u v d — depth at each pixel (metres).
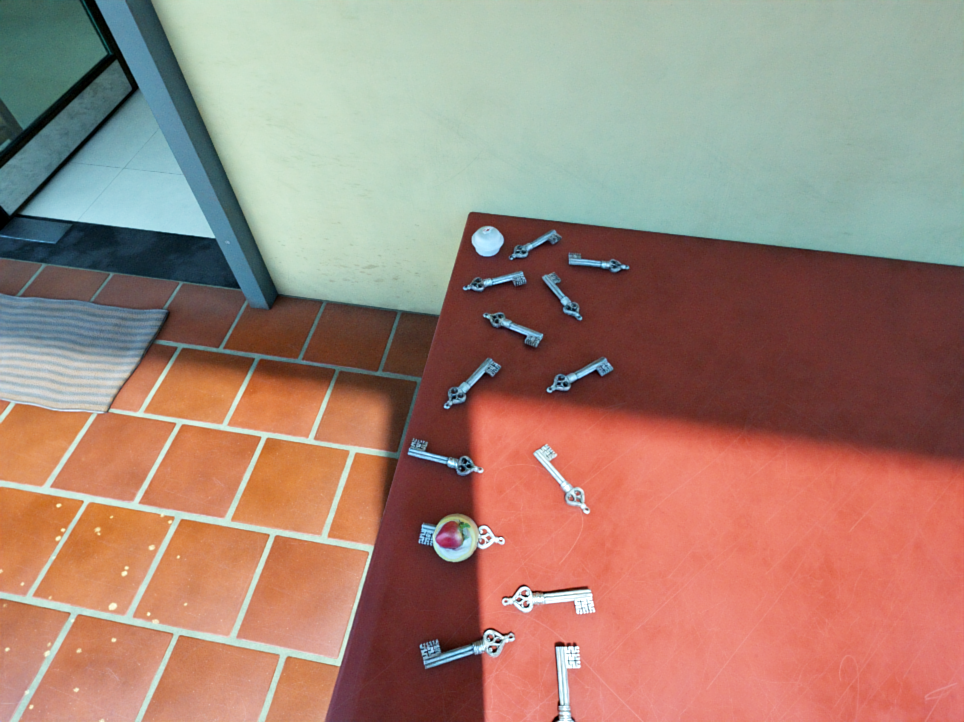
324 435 1.646
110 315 1.902
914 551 0.990
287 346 1.835
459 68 1.220
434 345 1.257
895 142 1.188
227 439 1.638
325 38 1.218
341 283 1.866
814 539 1.002
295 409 1.697
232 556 1.443
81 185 2.321
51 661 1.306
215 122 1.440
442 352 1.245
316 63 1.267
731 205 1.377
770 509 1.034
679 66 1.140
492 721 0.845
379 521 1.496
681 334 1.272
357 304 1.942
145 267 2.045
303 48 1.244
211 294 1.969
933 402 1.167
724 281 1.367
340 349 1.827
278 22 1.207
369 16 1.165
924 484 1.062
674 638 0.910
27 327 1.876
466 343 1.259
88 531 1.482
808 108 1.163
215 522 1.497
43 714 1.245
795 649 0.900
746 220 1.404
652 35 1.103
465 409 1.160
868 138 1.191
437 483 1.066
